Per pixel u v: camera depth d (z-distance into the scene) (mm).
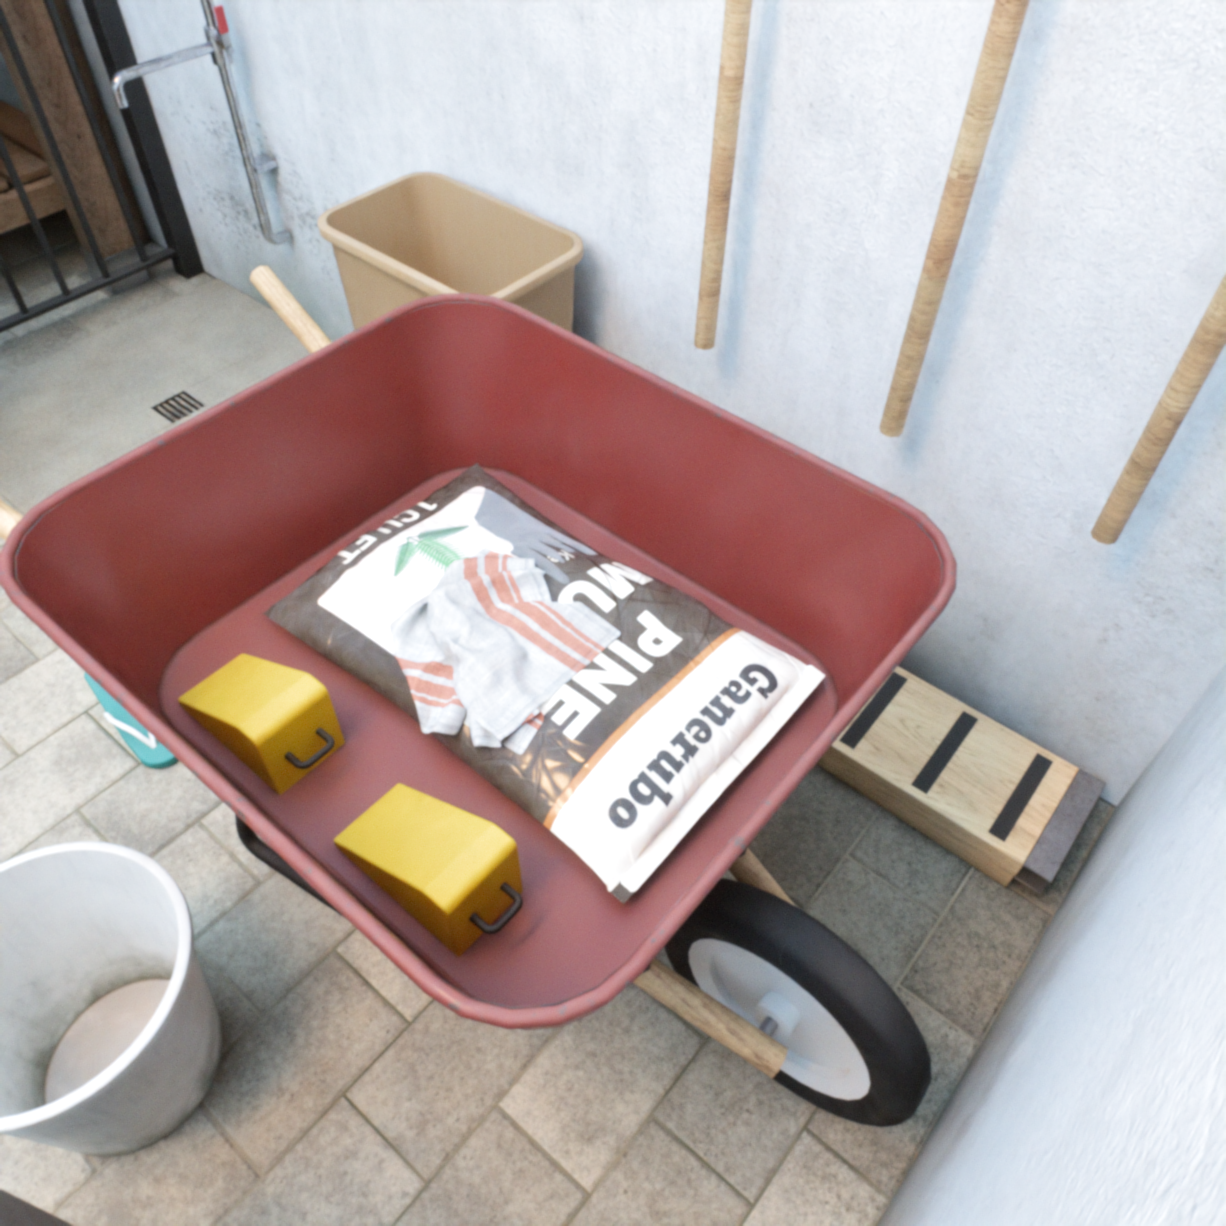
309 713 1018
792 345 1402
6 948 1141
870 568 1080
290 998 1293
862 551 1081
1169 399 1015
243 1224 1125
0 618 1715
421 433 1342
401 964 699
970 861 1431
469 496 1286
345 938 1351
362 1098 1214
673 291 1490
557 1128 1197
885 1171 1173
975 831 1389
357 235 1593
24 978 1176
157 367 2190
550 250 1545
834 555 1107
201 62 1952
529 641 1095
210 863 1416
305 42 1712
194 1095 1173
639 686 1068
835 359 1367
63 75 2070
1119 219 1029
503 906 961
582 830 983
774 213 1296
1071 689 1433
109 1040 1250
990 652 1494
